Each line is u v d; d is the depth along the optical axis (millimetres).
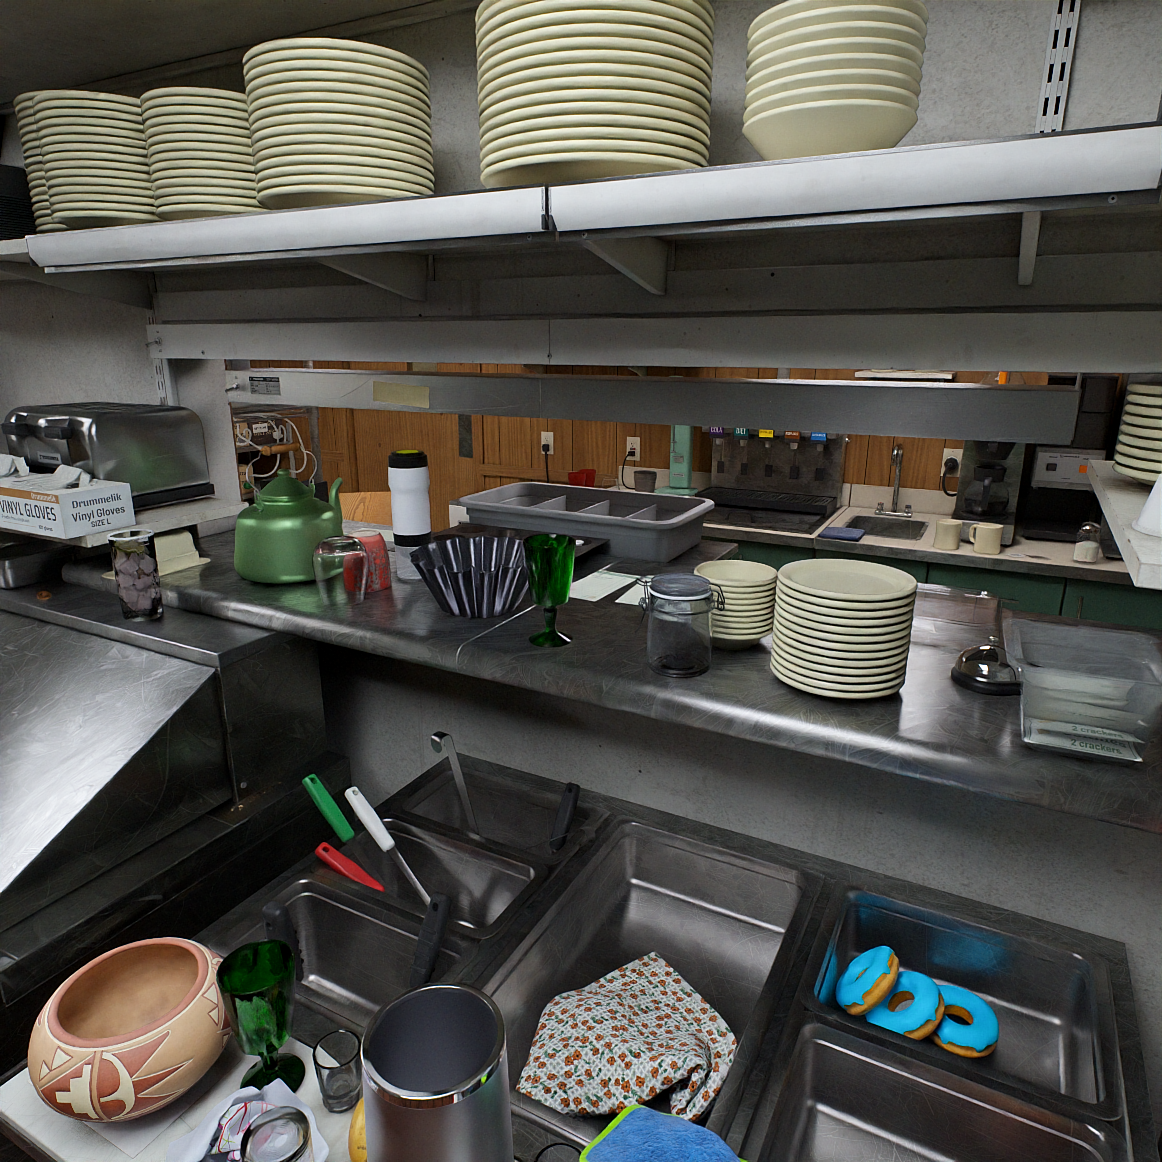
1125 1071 867
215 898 1224
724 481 3741
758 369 3668
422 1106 589
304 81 936
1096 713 848
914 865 1184
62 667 1338
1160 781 798
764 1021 923
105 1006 895
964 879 1154
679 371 3846
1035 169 617
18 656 1391
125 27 1287
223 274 1542
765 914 1214
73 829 1080
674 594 1008
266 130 962
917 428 1062
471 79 1203
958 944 1087
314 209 950
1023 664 1085
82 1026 871
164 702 1214
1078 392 968
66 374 1855
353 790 1300
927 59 931
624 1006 1044
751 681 1031
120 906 1084
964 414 1032
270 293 1480
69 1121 813
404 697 1598
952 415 1038
